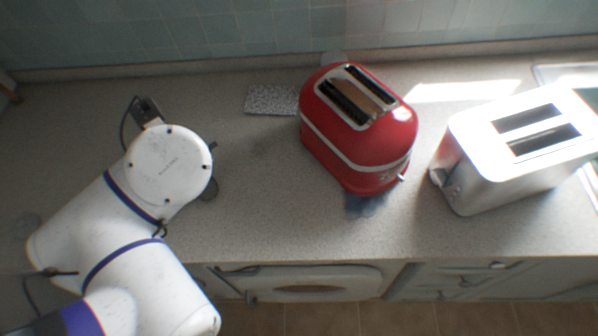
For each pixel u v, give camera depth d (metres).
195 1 0.902
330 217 0.838
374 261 0.800
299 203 0.862
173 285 0.370
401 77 1.036
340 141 0.743
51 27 0.974
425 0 0.899
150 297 0.353
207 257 0.814
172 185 0.412
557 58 1.022
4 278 1.089
